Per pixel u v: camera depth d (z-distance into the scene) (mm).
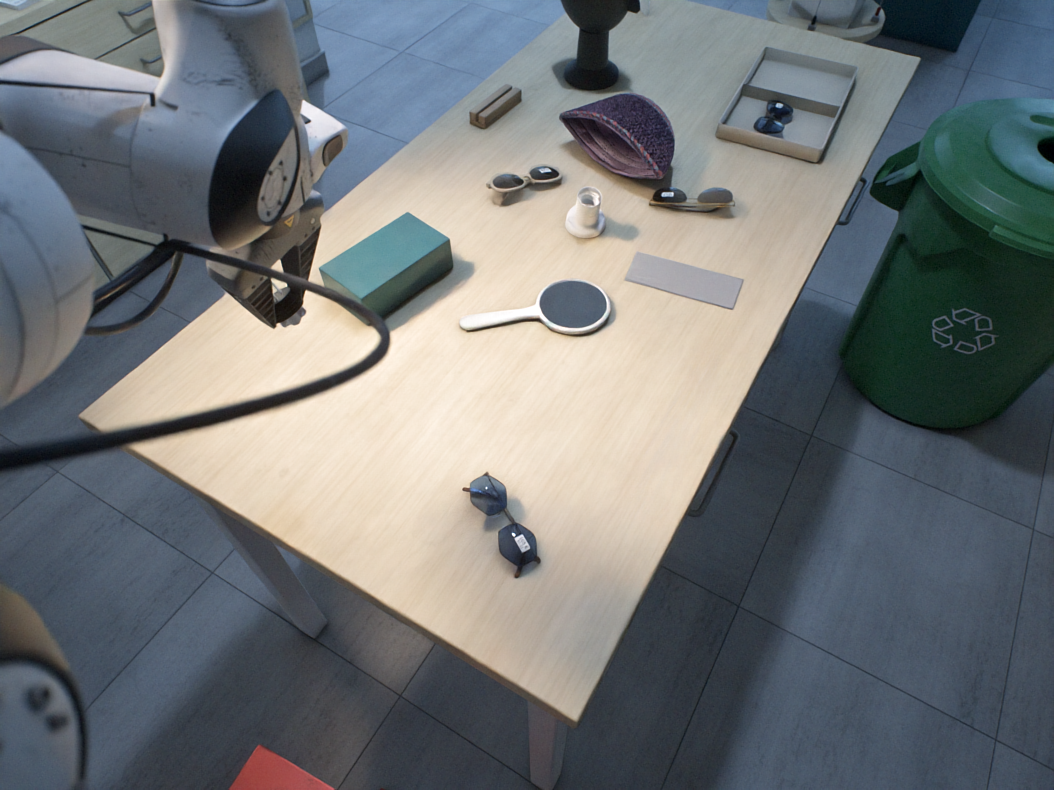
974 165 1564
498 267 1130
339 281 1023
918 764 1515
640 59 1525
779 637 1676
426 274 1085
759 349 1026
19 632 172
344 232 1181
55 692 178
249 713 1573
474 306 1077
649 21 1628
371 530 850
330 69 3245
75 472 1948
